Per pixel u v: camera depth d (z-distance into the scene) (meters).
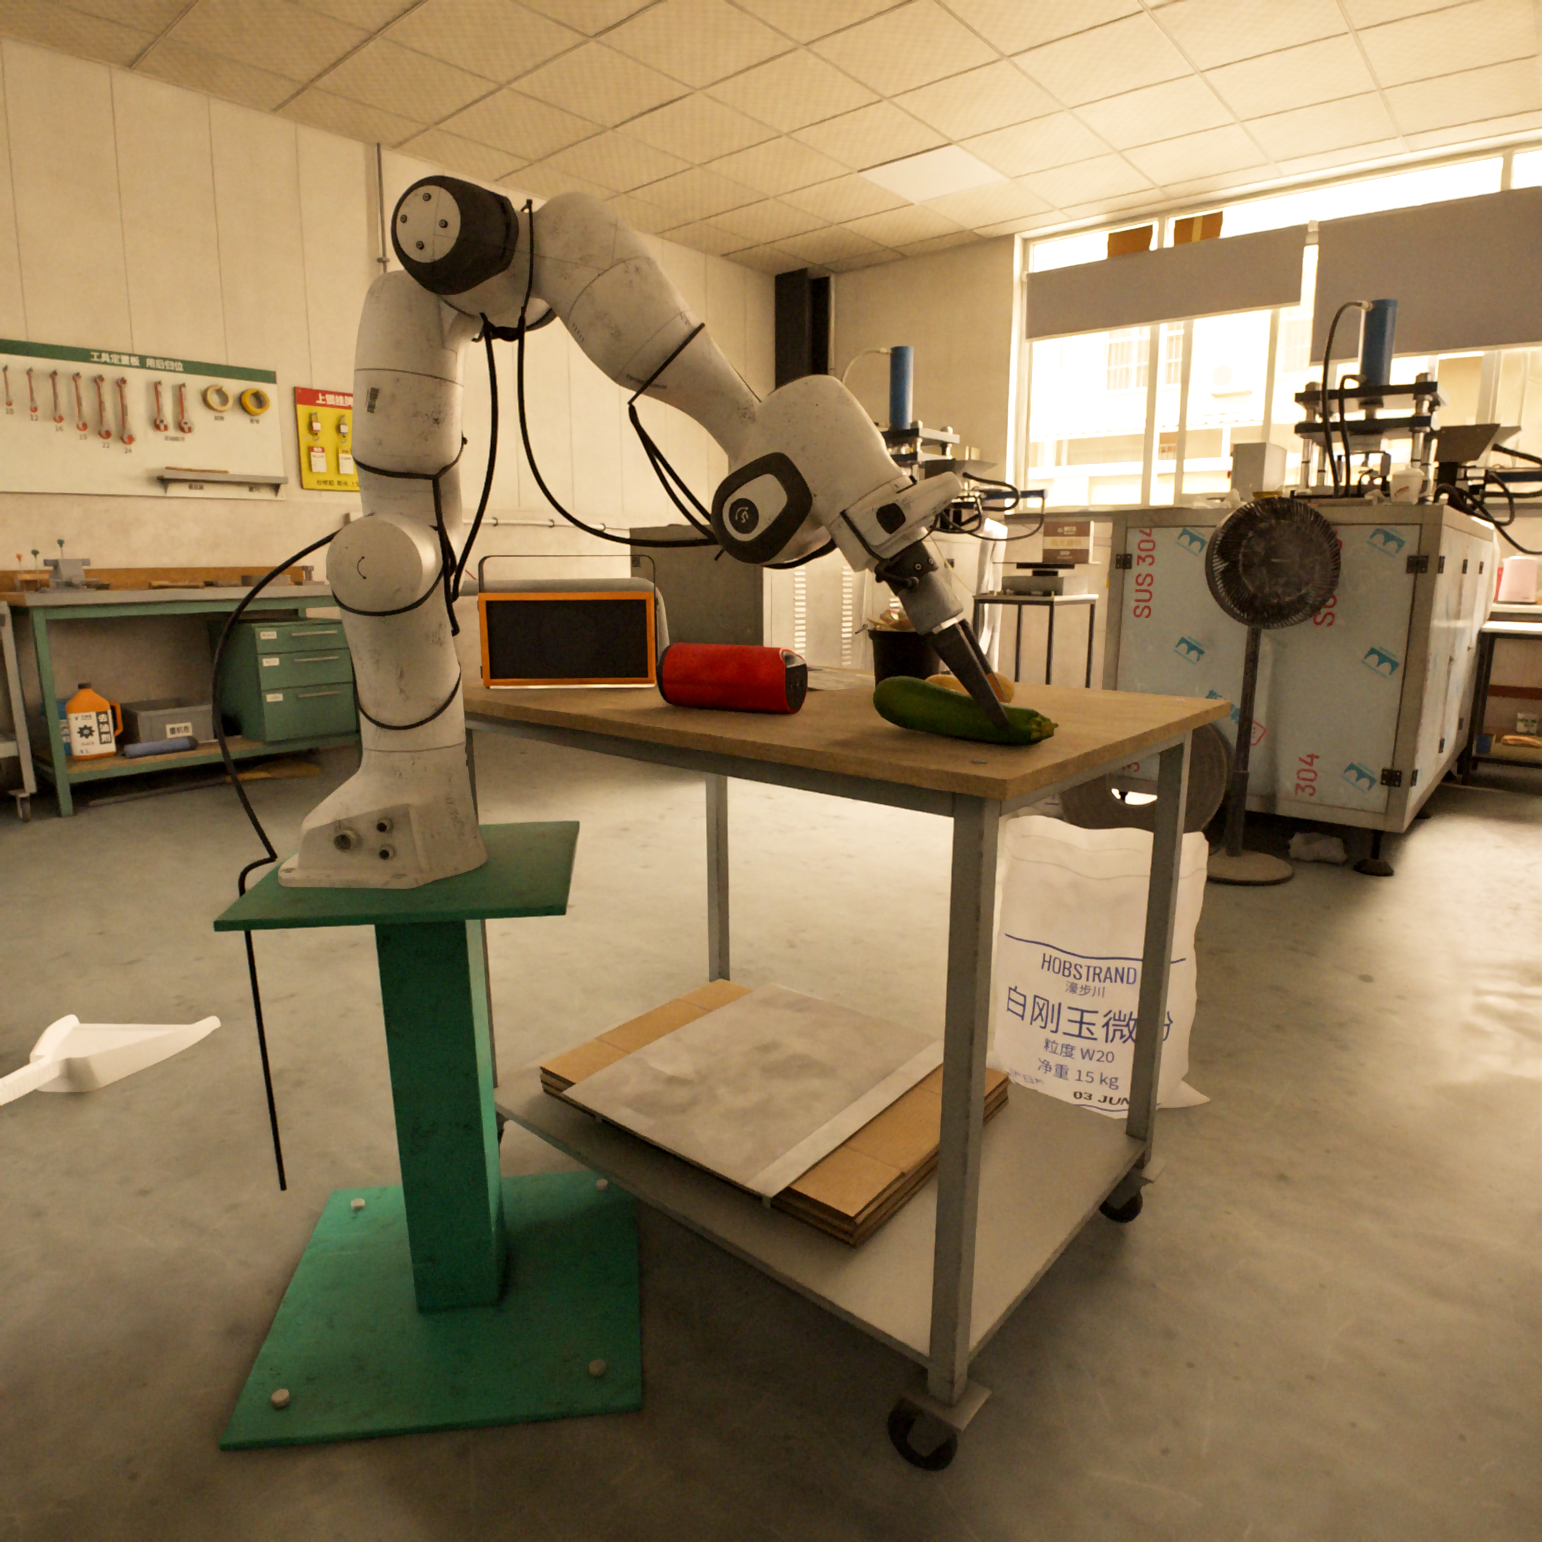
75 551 3.991
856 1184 1.146
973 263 6.271
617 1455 0.997
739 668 1.071
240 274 4.320
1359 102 4.167
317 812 1.048
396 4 3.472
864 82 4.124
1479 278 4.648
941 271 6.425
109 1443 0.987
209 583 4.335
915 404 6.719
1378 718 2.824
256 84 4.031
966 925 0.835
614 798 3.912
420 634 0.994
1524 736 4.287
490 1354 1.114
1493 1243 1.297
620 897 2.741
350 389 4.790
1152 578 3.187
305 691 4.245
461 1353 1.115
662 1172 1.243
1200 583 3.091
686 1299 1.223
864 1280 1.051
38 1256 1.267
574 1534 0.908
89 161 3.806
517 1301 1.200
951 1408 0.935
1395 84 3.987
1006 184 5.256
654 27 3.677
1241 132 4.526
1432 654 2.825
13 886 2.795
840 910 2.640
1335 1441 0.999
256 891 1.011
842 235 6.127
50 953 2.304
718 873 1.765
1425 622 2.706
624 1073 1.390
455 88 4.139
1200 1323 1.174
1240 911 2.620
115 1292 1.208
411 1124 1.125
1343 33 3.607
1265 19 3.540
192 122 4.068
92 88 3.768
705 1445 1.010
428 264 0.874
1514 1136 1.550
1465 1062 1.794
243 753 4.090
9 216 3.634
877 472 0.856
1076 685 6.301
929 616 0.843
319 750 4.932
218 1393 1.060
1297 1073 1.769
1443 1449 0.982
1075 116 4.405
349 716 4.416
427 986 1.094
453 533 1.066
